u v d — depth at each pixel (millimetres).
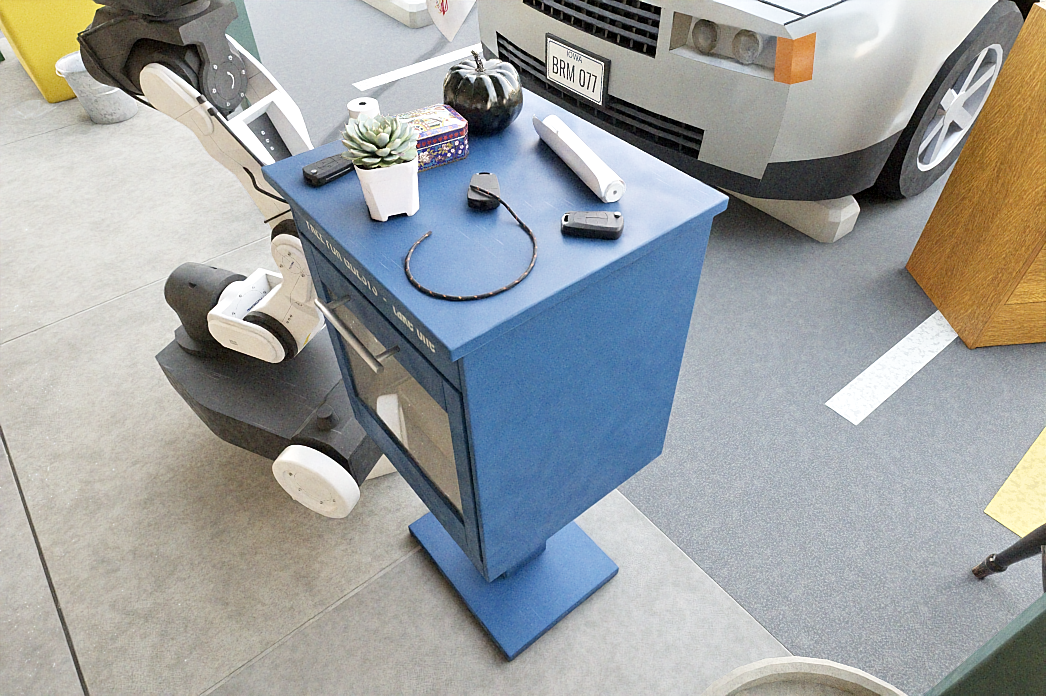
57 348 2122
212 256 2441
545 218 830
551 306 743
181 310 1627
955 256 2086
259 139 1227
